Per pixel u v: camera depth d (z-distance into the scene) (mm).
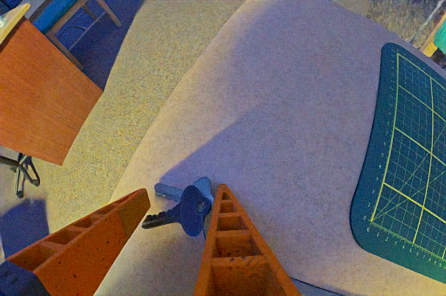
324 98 138
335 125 132
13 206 979
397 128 124
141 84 1071
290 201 123
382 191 114
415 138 120
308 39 154
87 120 1056
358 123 131
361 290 101
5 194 1017
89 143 1012
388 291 97
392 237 105
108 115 1043
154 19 1234
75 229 65
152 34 1184
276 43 155
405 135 121
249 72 149
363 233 109
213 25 1144
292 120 136
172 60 1093
